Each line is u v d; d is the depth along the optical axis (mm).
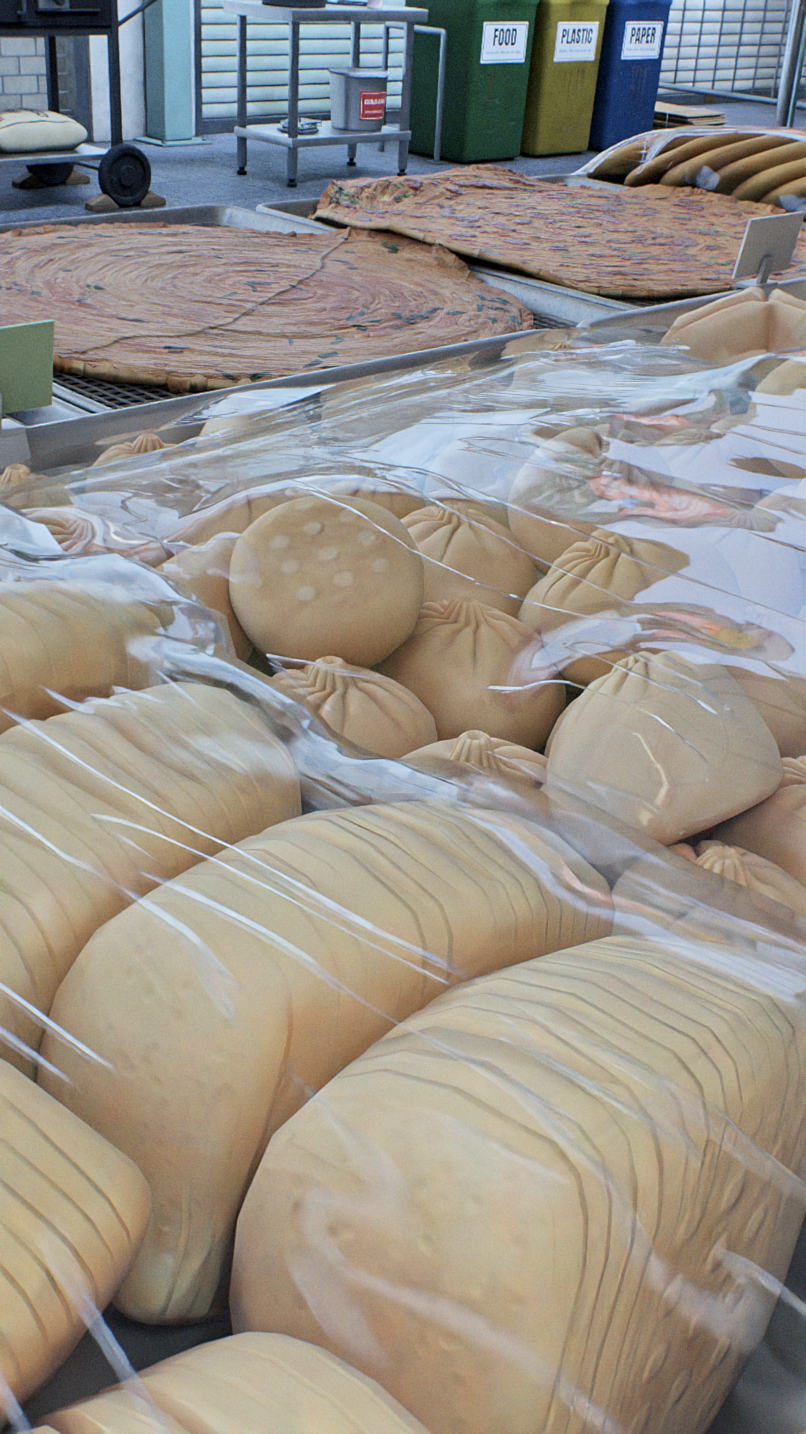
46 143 4845
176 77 6225
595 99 6751
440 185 1456
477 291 1086
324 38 6932
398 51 7248
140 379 859
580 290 1126
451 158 6301
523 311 1050
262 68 6753
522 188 1503
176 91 6250
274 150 6337
